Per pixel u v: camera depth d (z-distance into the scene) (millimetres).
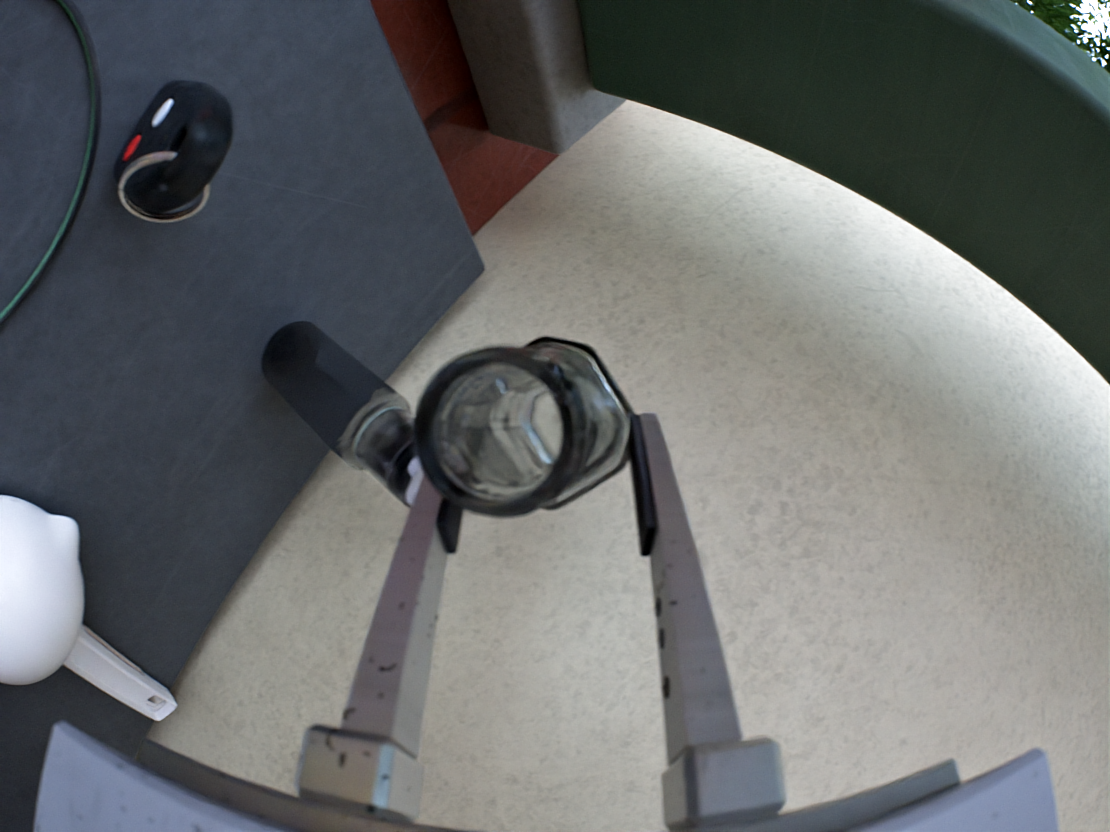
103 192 95
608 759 200
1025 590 184
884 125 141
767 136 187
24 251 78
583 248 310
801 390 253
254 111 126
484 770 205
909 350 250
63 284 97
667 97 204
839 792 171
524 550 245
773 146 190
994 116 100
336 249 195
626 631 223
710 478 244
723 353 268
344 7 123
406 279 242
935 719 173
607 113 260
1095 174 77
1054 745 137
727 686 62
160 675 209
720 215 305
